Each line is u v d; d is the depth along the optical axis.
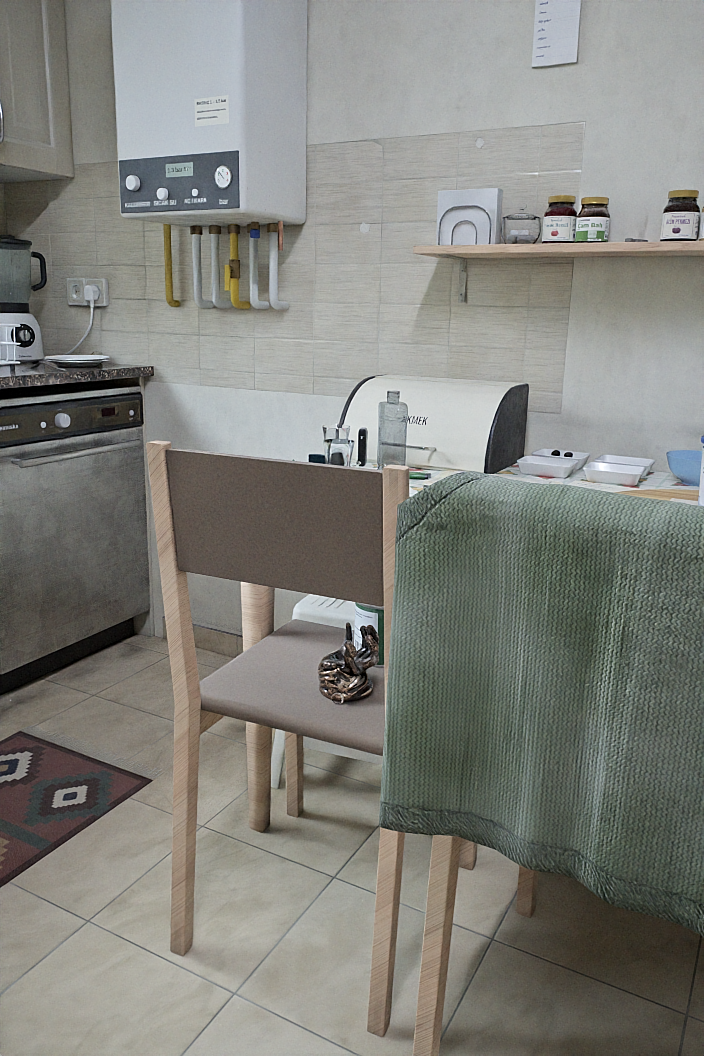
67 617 2.423
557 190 1.878
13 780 1.930
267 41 1.939
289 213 2.115
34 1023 1.287
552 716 0.910
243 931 1.486
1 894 1.565
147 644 2.729
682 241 1.623
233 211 1.968
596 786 0.901
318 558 1.146
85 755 2.050
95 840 1.728
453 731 0.986
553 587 0.881
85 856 1.678
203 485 1.189
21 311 2.537
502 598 0.926
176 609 1.284
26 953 1.425
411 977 1.392
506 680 0.943
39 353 2.583
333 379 2.262
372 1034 1.281
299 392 2.323
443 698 0.977
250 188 1.959
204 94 1.934
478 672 0.961
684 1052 1.262
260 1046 1.256
